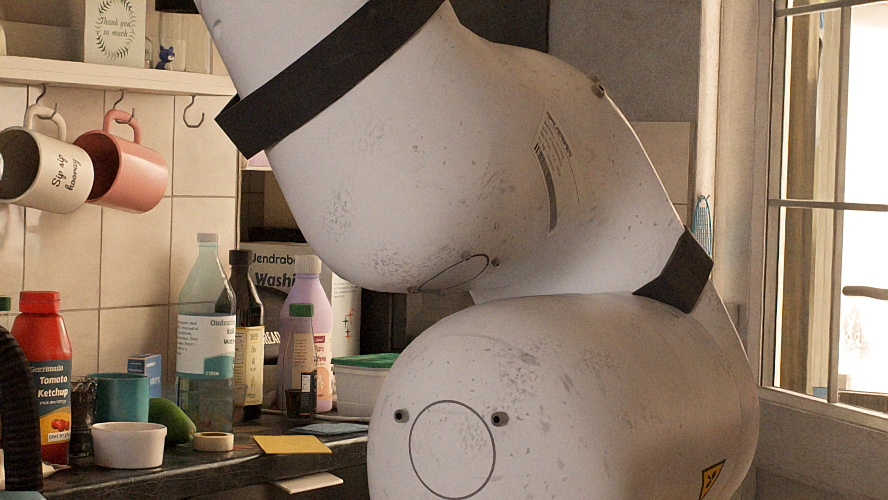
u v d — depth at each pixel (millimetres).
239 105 736
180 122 3027
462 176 719
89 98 2851
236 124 742
